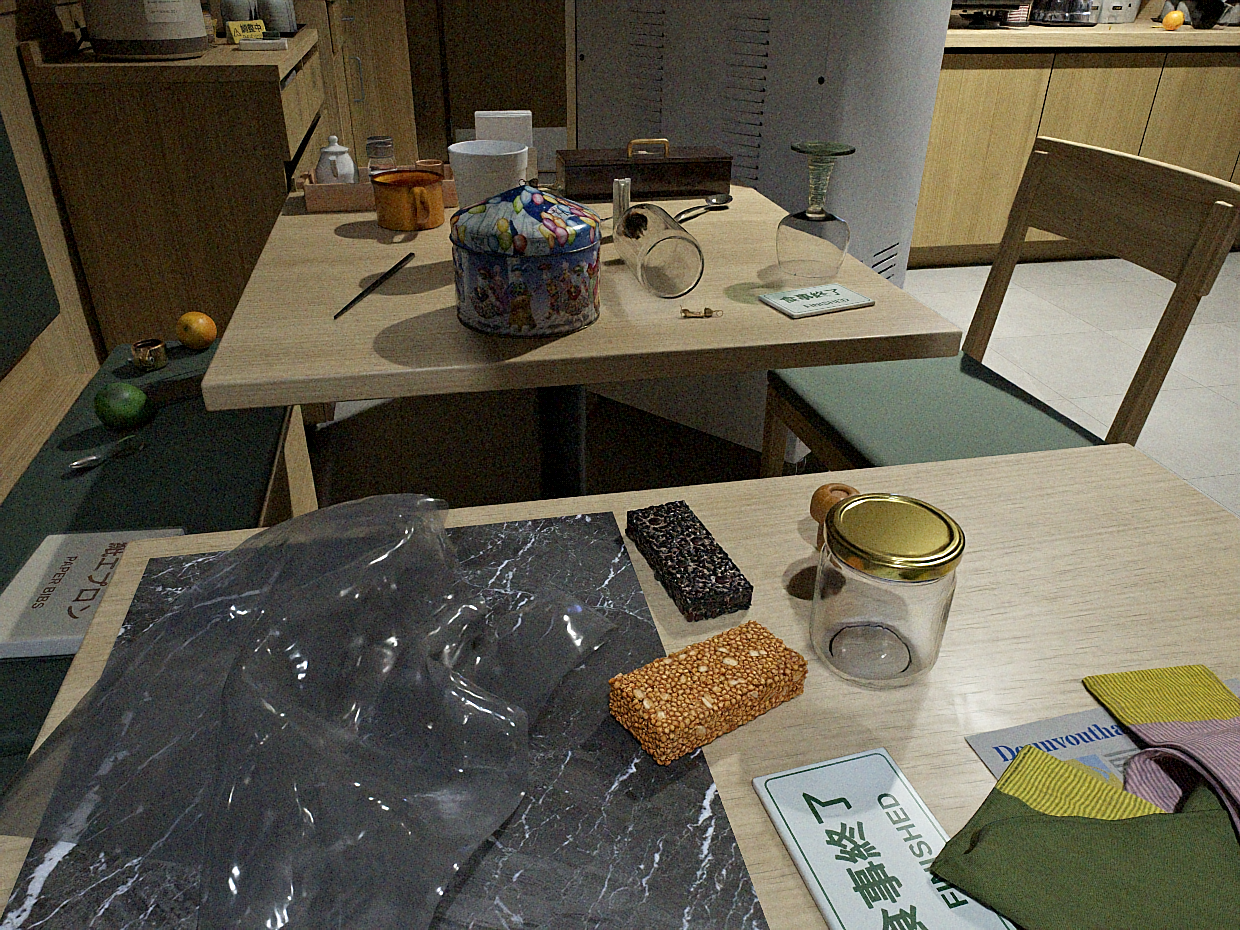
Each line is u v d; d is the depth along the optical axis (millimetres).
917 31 1746
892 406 1435
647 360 887
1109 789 419
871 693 478
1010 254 1577
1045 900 360
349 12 3460
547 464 1319
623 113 1878
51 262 1741
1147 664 501
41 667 883
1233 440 2311
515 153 1048
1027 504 646
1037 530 617
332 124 2841
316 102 2426
